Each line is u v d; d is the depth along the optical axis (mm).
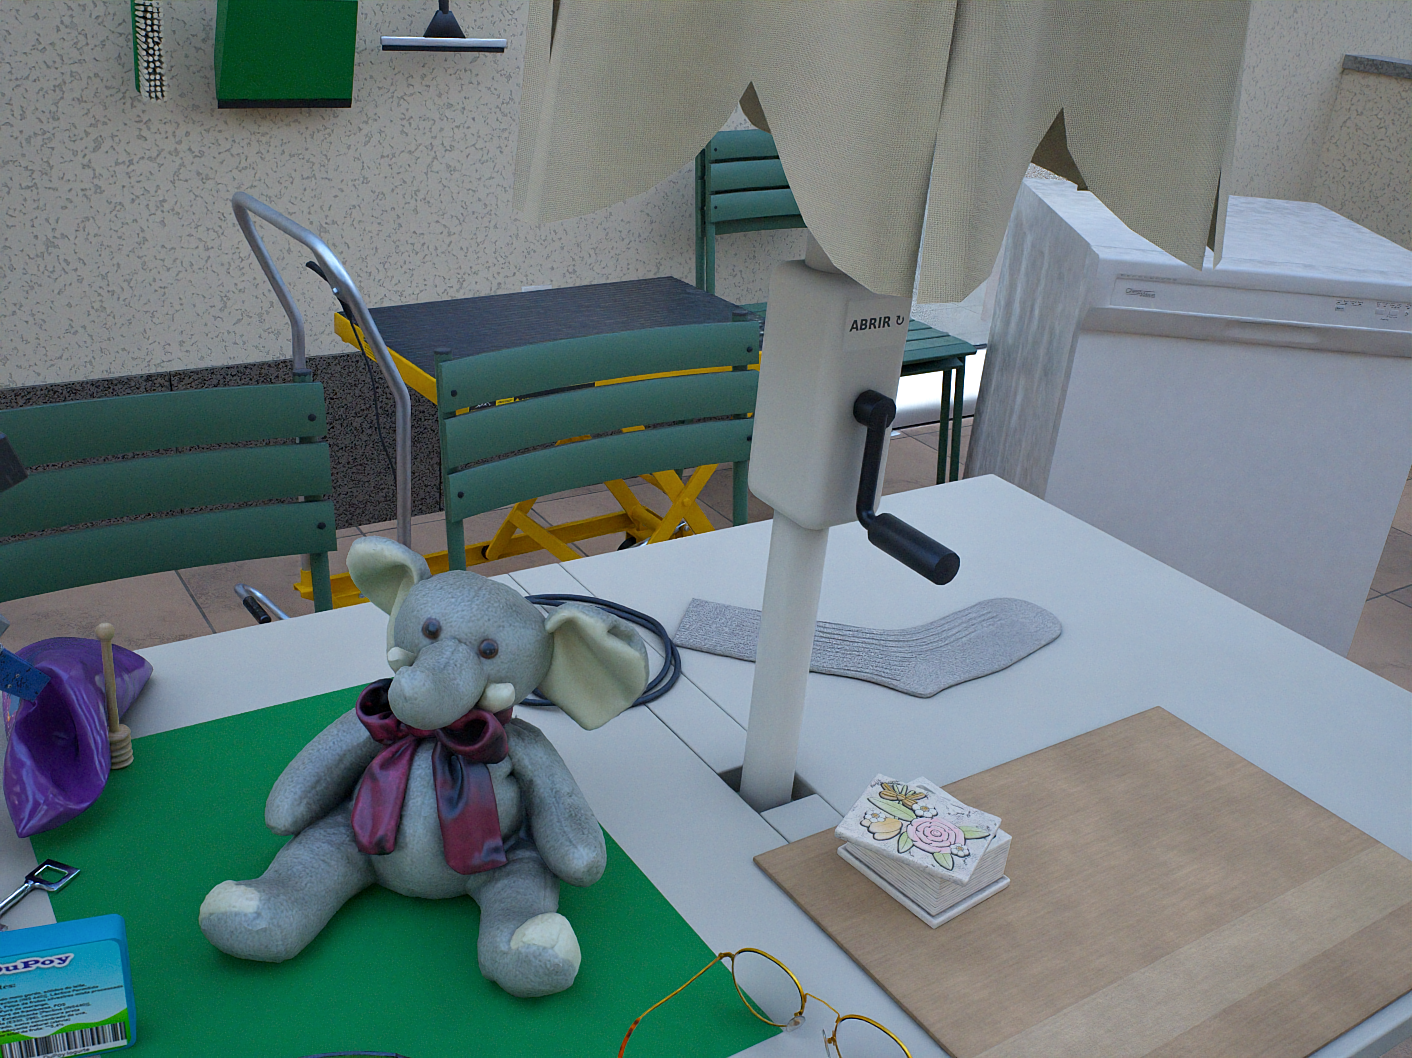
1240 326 2176
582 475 1717
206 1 2414
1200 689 1170
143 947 792
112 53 2365
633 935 836
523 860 826
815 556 896
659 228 3132
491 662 811
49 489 1345
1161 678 1181
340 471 2920
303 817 826
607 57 649
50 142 2368
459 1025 759
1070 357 2240
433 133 2743
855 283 796
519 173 706
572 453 1699
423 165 2758
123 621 2550
